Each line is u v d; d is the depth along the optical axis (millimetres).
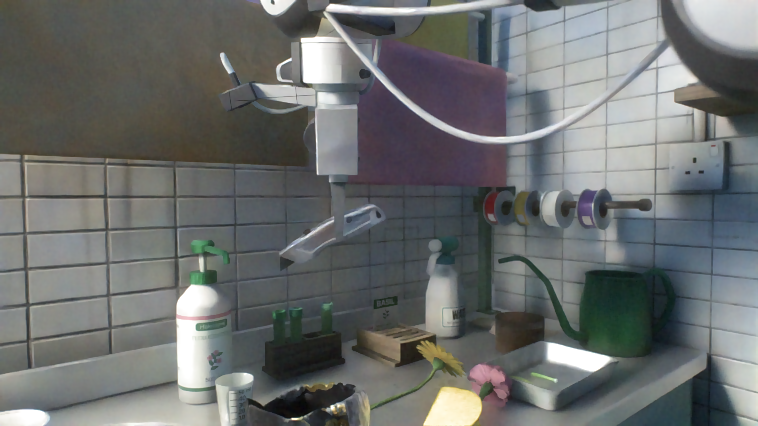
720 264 879
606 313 860
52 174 682
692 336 918
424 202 1143
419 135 899
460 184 974
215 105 653
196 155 638
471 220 1251
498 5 331
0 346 651
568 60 1097
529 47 1174
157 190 770
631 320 847
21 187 661
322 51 558
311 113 987
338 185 623
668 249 946
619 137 1013
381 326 905
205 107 644
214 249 648
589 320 886
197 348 663
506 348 868
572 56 1089
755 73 176
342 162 575
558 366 805
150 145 602
